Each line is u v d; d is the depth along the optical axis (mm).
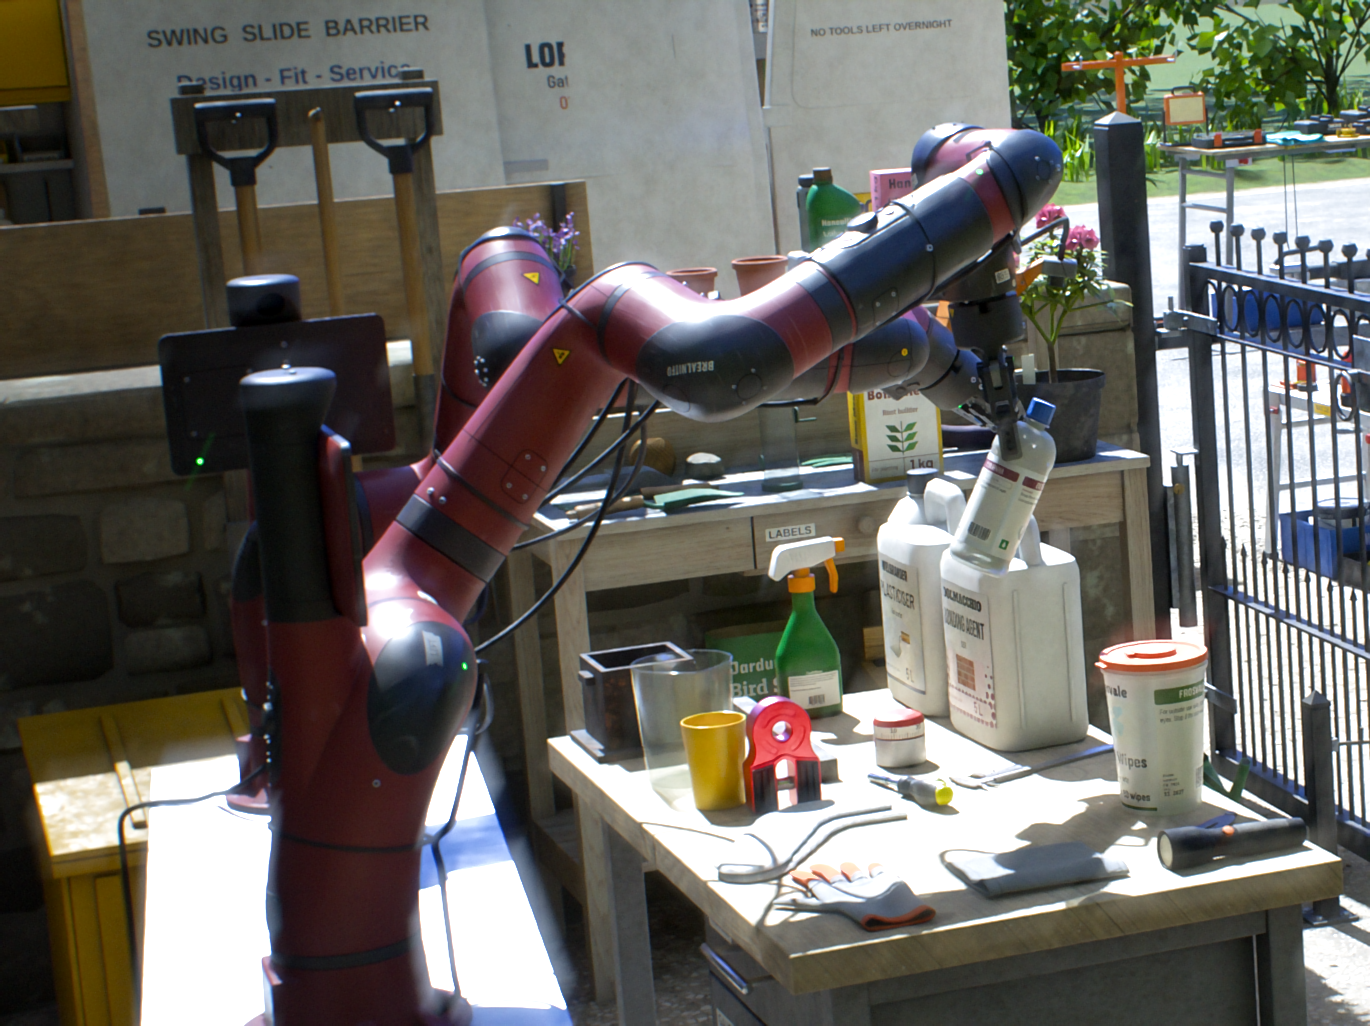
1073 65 14412
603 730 4126
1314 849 3550
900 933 3341
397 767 3007
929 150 3442
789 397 3668
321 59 9223
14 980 6059
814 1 9940
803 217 7166
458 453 3235
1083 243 6033
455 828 3798
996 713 4023
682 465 6259
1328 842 6122
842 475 6128
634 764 4084
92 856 5407
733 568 5906
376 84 5984
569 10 9548
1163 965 3539
